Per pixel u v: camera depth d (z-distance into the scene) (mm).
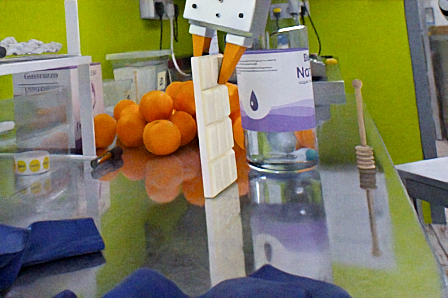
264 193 552
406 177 1068
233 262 389
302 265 375
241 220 476
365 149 618
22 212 548
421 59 2510
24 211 551
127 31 1720
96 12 1507
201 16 604
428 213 2469
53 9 1274
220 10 587
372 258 378
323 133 851
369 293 329
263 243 420
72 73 878
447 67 4191
